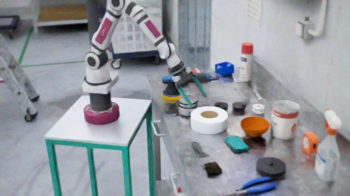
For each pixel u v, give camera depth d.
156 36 1.707
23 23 6.869
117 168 3.145
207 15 6.480
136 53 4.922
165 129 1.882
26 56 5.524
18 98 3.769
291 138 1.718
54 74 4.919
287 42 2.099
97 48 1.829
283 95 1.997
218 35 3.213
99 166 3.172
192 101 1.893
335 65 1.704
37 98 4.215
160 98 2.100
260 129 1.767
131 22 4.793
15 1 6.710
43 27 6.832
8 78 3.677
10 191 2.911
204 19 6.331
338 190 1.410
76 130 1.893
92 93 1.917
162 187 2.562
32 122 3.835
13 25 6.149
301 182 1.454
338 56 1.677
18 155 3.330
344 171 1.509
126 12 1.714
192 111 1.904
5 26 6.132
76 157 3.291
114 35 4.822
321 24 1.730
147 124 2.207
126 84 4.612
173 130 1.801
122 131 1.878
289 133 1.703
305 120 1.809
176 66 1.731
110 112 1.947
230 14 2.896
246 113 1.936
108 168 3.146
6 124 3.807
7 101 4.257
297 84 2.039
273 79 2.090
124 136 1.837
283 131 1.700
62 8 6.531
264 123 1.766
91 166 2.392
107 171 3.111
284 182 1.455
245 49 2.206
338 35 1.663
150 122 2.198
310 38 1.847
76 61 5.316
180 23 4.591
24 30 6.684
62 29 6.703
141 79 4.737
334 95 1.733
